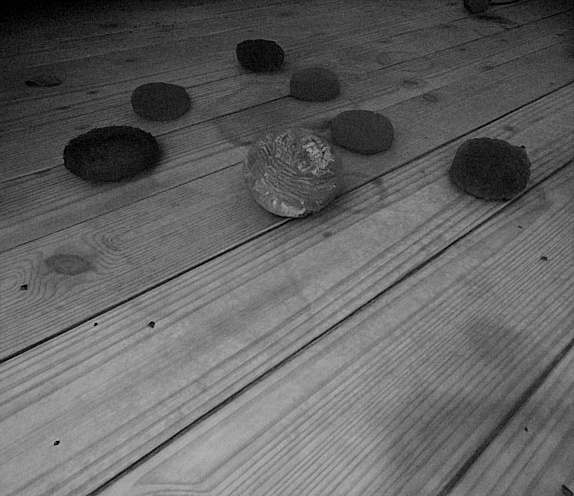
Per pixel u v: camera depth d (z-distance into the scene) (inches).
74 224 14.43
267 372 10.36
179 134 19.50
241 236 14.01
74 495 8.10
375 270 12.92
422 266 13.34
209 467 8.52
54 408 9.40
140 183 16.34
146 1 39.80
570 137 19.97
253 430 9.11
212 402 9.57
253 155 13.49
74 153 15.56
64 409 9.39
